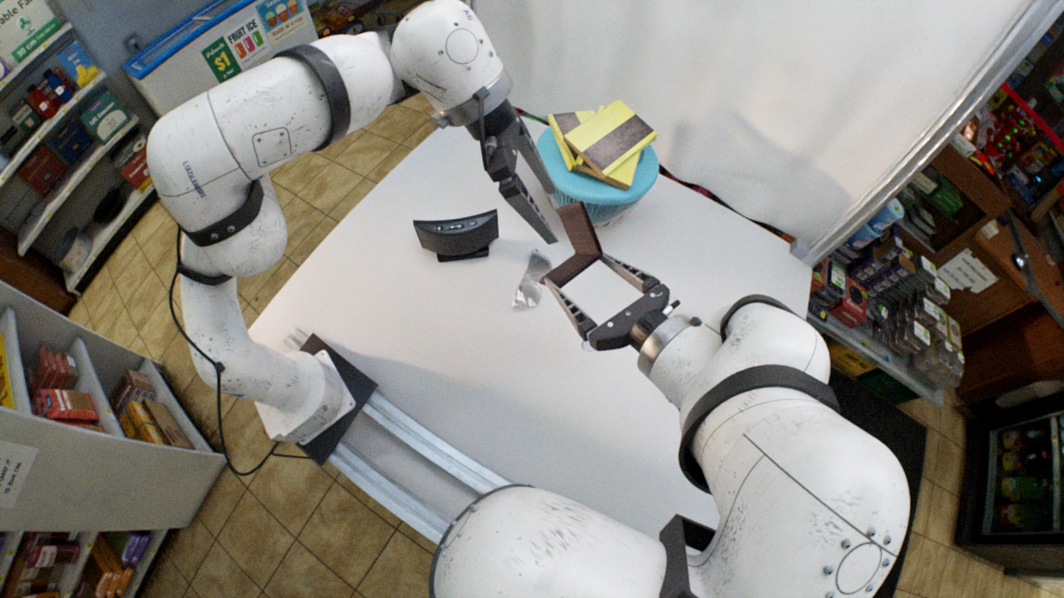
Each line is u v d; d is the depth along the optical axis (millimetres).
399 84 312
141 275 1521
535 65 840
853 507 80
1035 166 1094
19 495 310
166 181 169
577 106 883
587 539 120
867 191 572
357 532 1077
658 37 627
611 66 757
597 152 628
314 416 492
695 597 91
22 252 961
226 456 328
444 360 658
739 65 586
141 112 1640
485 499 153
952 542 902
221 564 930
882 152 517
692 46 616
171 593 808
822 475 92
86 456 528
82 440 515
